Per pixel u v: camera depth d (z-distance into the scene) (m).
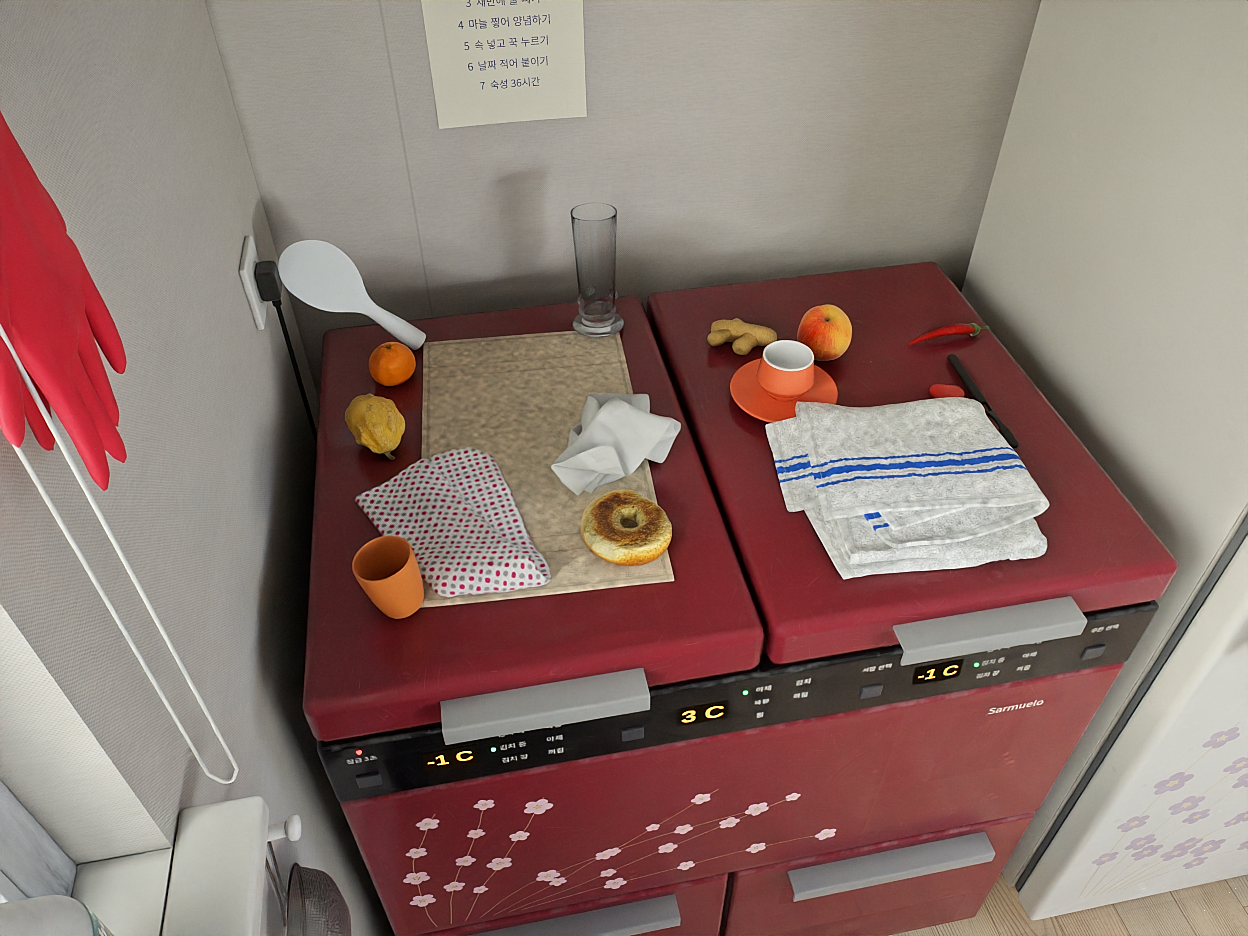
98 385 0.542
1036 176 1.354
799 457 1.136
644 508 1.052
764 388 1.196
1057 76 1.278
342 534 1.067
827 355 1.264
